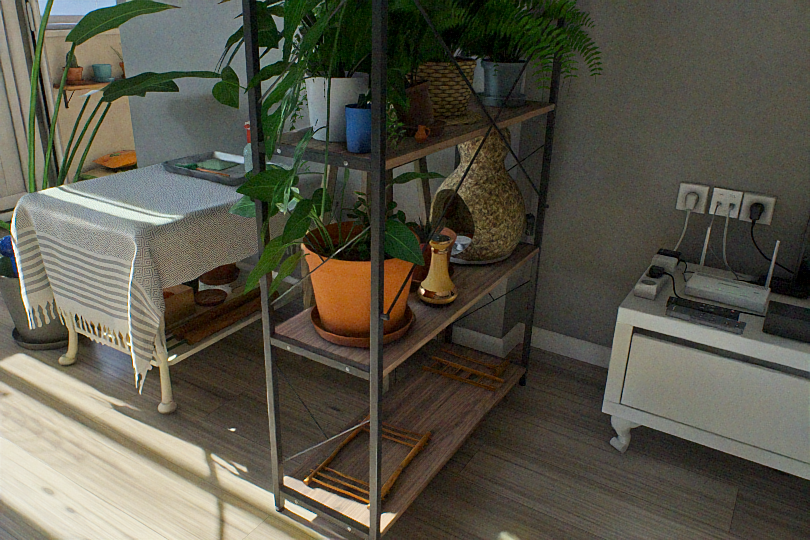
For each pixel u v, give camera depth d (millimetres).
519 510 1692
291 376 2250
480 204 1791
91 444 1890
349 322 1417
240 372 2265
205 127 2836
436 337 2513
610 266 2243
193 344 2134
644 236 2150
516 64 1745
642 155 2073
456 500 1719
